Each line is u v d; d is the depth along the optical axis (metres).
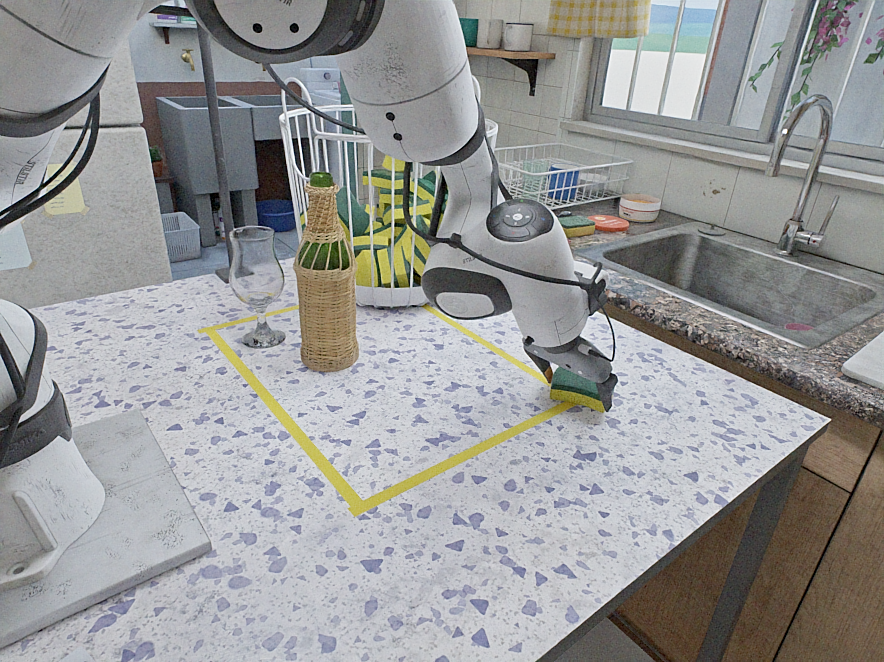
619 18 1.685
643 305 1.114
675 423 0.826
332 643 0.512
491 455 0.745
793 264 1.357
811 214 1.409
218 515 0.636
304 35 0.374
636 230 1.535
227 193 1.133
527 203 0.629
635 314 1.134
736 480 0.725
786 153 1.478
